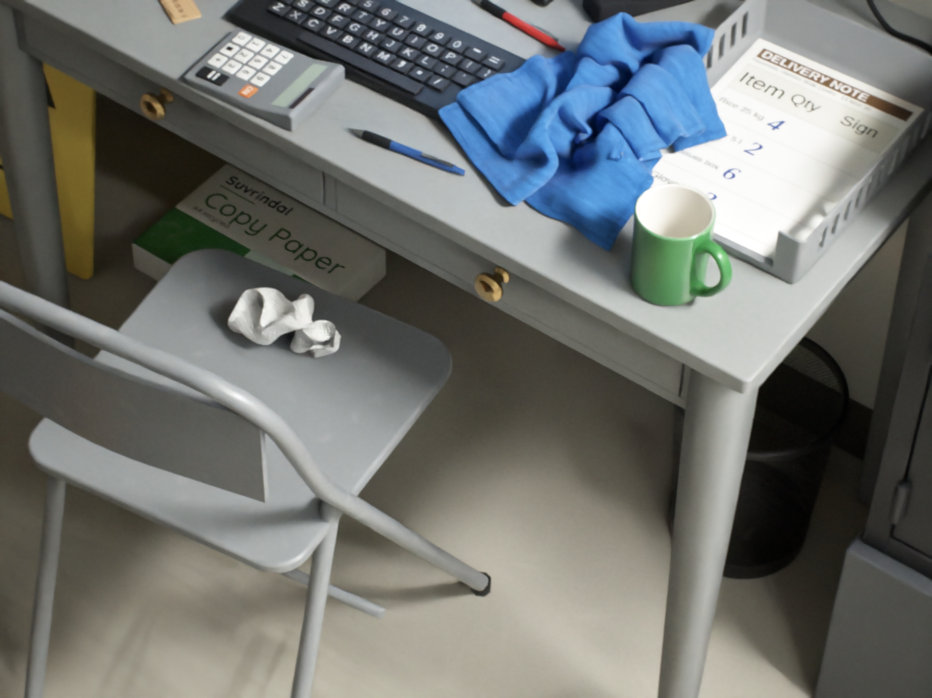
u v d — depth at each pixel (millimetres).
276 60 2534
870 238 2383
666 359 2361
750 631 2955
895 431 2526
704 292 2287
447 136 2476
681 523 2492
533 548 3039
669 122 2398
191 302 2697
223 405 2209
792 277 2326
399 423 2577
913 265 2773
